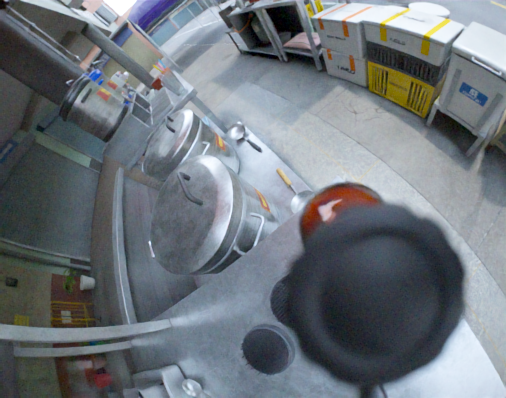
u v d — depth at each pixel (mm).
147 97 1148
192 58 4159
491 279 390
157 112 855
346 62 1112
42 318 1271
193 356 234
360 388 118
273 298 207
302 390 146
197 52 4245
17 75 443
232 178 395
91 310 2223
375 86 1127
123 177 817
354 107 1180
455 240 592
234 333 223
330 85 1369
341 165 1090
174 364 236
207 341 235
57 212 2752
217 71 2670
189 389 196
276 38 1512
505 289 310
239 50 2483
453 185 675
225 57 2825
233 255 397
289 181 679
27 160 2372
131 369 1296
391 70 815
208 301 264
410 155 870
